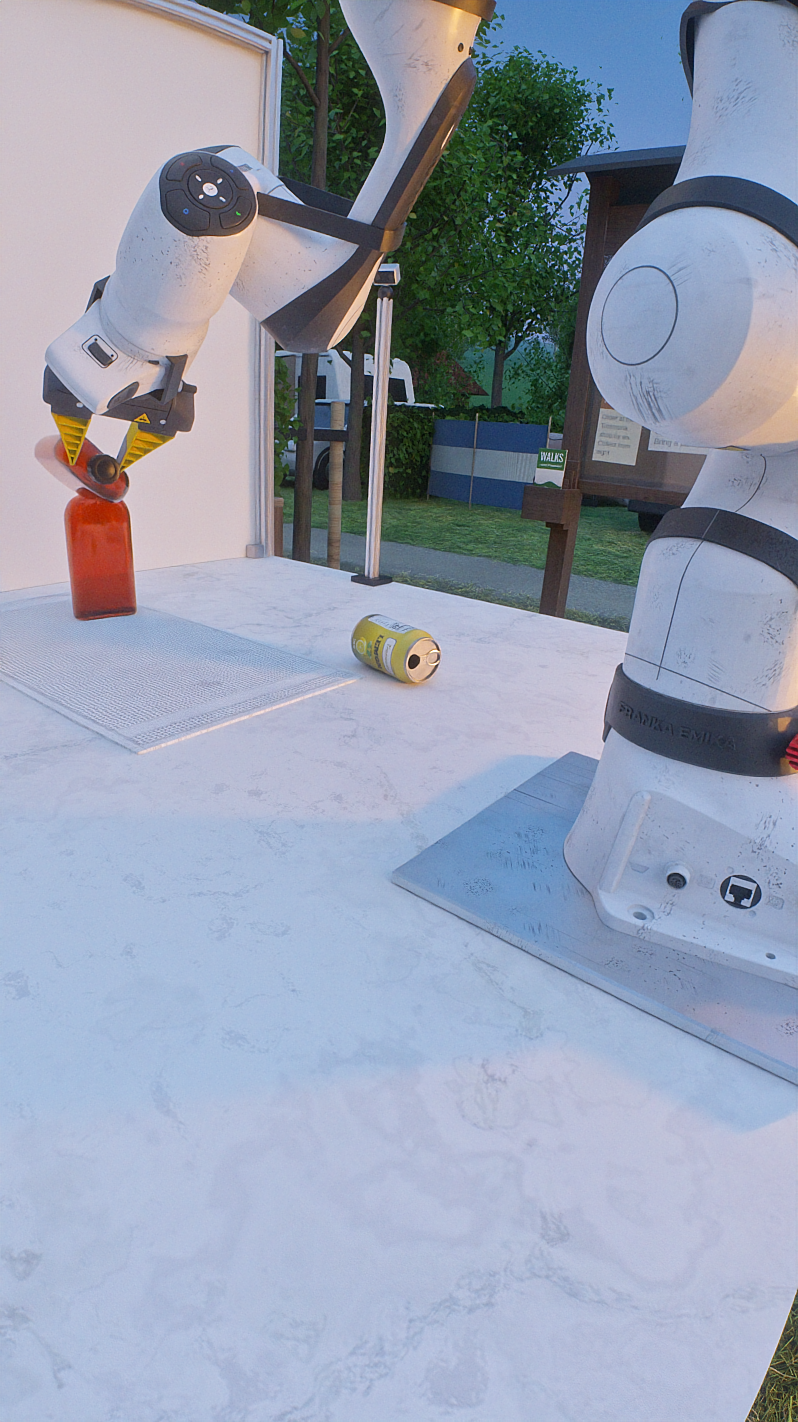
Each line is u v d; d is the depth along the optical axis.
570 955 0.415
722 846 0.414
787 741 0.405
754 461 0.407
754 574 0.374
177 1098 0.322
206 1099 0.323
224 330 1.371
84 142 1.042
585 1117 0.325
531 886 0.477
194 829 0.538
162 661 0.885
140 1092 0.323
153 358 0.557
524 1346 0.231
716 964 0.412
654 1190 0.290
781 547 0.370
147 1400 0.207
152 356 0.555
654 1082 0.344
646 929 0.429
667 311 0.294
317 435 3.102
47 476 1.192
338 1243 0.265
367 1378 0.220
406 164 0.482
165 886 0.471
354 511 9.040
